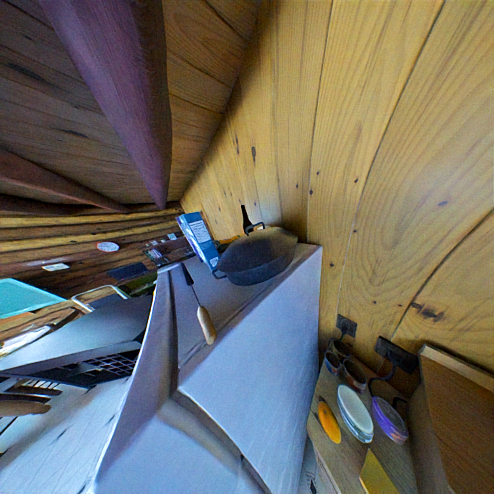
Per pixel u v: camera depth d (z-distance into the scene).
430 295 0.433
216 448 0.325
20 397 1.856
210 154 0.985
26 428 1.825
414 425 0.561
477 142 0.306
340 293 0.644
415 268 0.419
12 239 2.175
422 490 0.526
